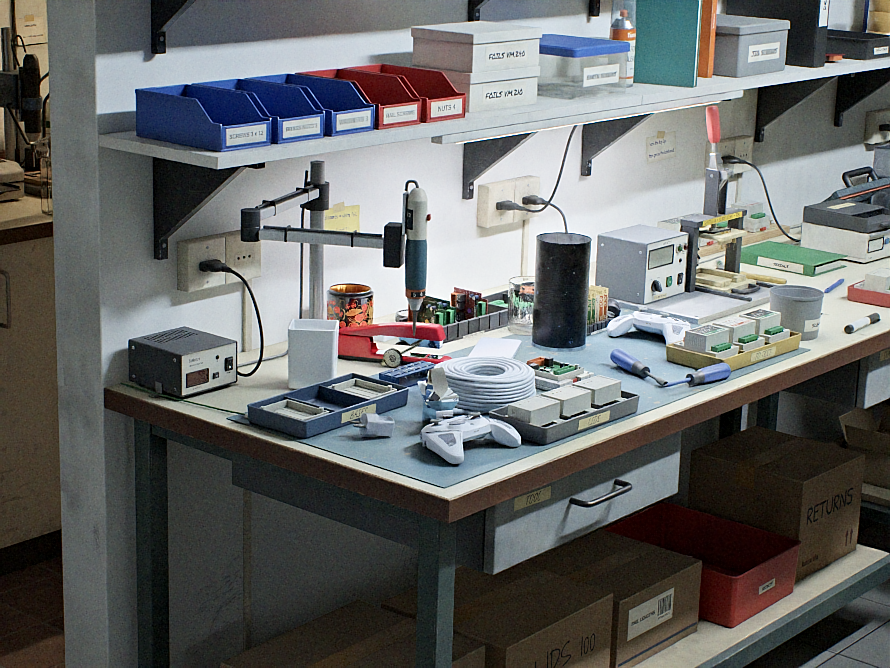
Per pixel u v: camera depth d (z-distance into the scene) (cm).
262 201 294.9
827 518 411.6
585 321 326.8
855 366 352.3
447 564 261.3
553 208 383.9
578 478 279.4
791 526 403.7
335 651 313.4
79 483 305.5
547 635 331.1
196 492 318.1
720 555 411.2
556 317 323.8
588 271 324.6
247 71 308.2
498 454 269.3
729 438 428.1
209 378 294.4
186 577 320.3
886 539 488.3
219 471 321.5
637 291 355.9
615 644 355.1
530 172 375.2
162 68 293.6
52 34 288.4
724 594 379.3
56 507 447.0
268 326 324.1
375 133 295.0
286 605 342.3
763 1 410.7
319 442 272.2
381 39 332.5
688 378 305.6
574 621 337.5
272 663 308.1
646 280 354.9
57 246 297.6
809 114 461.4
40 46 488.6
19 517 438.6
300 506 291.3
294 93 291.1
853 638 425.5
